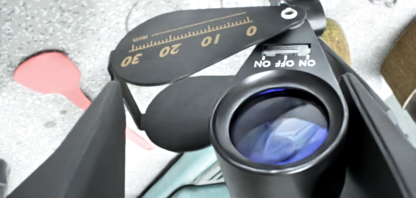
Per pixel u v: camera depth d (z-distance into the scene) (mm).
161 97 127
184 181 456
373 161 74
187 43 101
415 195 58
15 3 216
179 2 261
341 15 328
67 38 256
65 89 299
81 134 80
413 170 63
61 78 285
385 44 397
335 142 72
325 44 280
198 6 270
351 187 87
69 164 72
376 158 72
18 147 352
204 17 108
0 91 277
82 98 311
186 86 128
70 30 251
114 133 93
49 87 289
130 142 409
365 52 398
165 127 117
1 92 279
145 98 347
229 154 78
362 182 80
